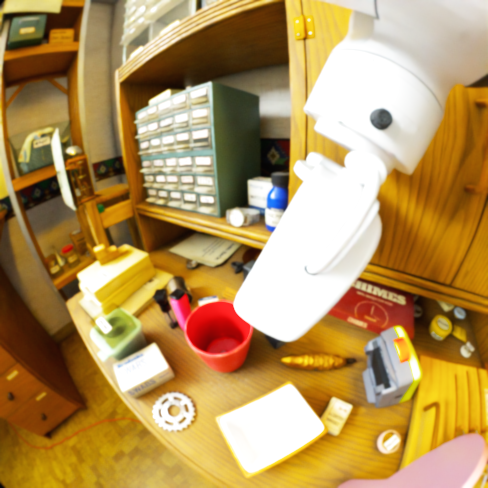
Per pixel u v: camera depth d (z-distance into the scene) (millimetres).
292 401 219
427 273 204
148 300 438
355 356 301
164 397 243
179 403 238
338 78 75
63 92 535
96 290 350
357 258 60
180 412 224
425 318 339
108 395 679
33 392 331
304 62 175
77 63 404
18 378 288
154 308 427
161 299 333
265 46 285
